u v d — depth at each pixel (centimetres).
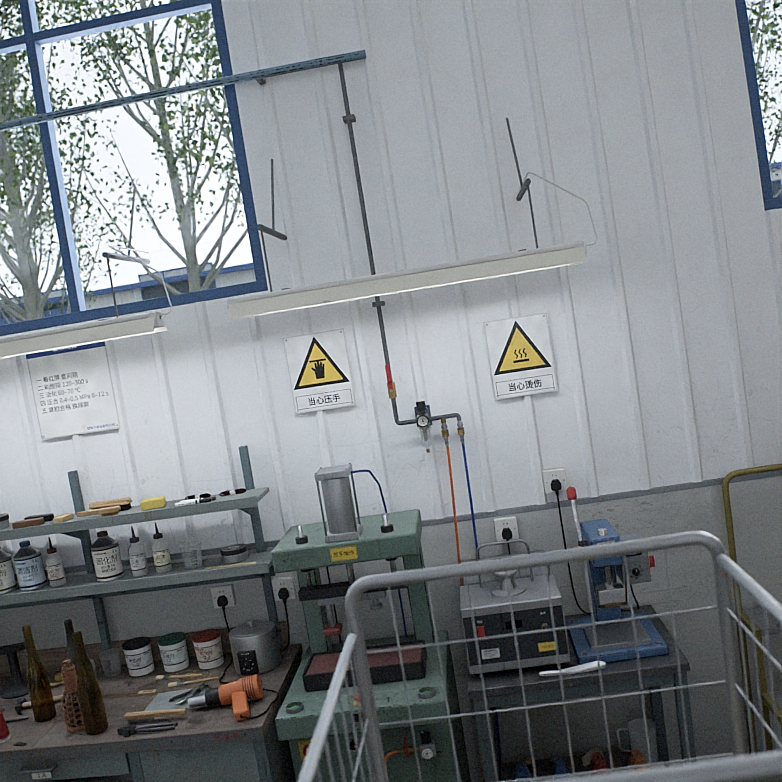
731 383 320.1
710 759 332.6
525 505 330.5
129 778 352.6
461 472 331.2
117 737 276.1
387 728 270.4
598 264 319.7
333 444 334.0
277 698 288.7
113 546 324.8
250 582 340.1
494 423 328.4
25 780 280.9
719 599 147.3
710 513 323.5
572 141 316.2
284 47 321.0
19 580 327.6
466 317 324.5
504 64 315.4
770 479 320.5
